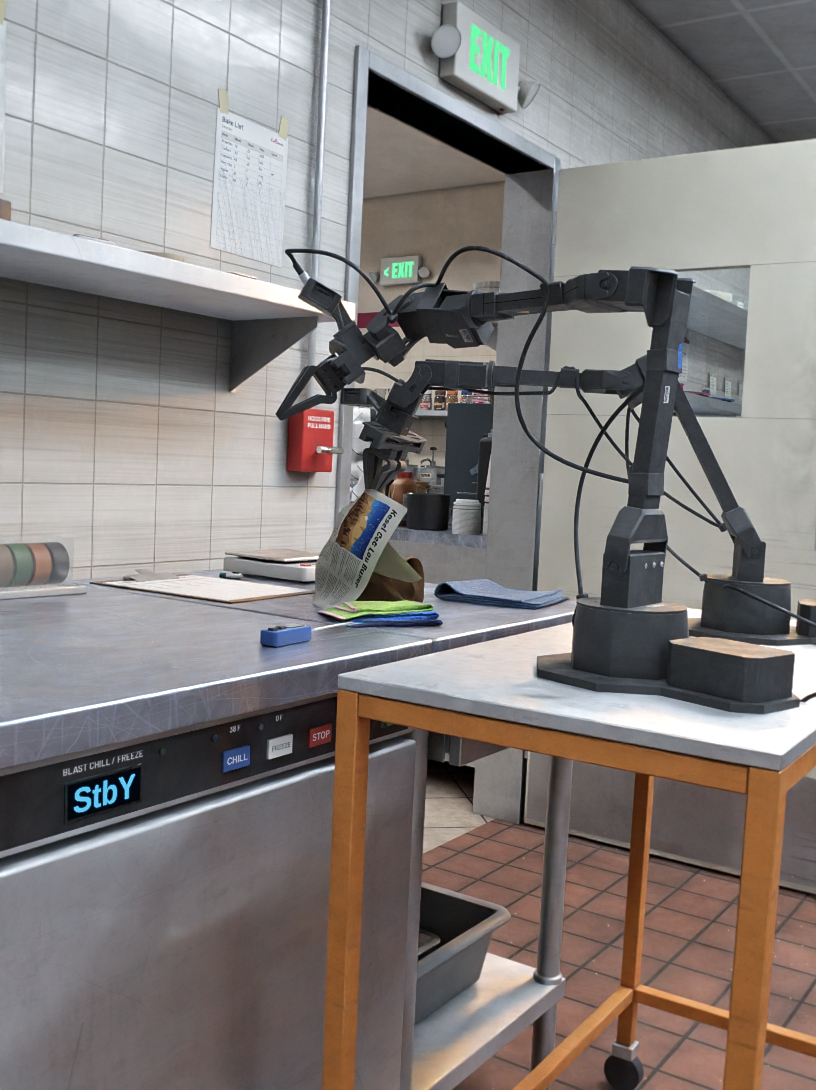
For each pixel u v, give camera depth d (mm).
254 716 1169
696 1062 2073
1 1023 921
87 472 1962
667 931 2680
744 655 1069
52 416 1890
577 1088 1969
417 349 7686
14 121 1777
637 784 1924
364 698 1142
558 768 1884
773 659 1071
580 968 2458
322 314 2077
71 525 1942
